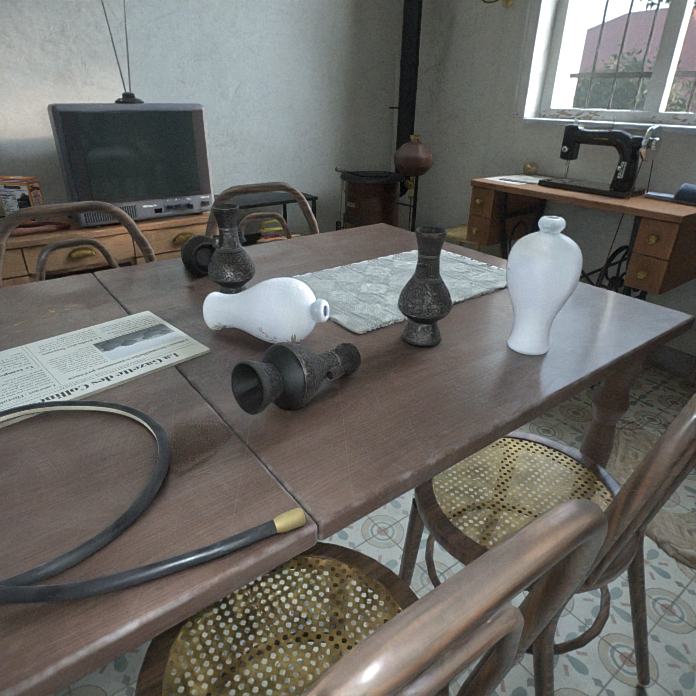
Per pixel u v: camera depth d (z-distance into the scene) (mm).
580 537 317
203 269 1041
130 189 2006
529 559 291
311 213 1564
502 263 1199
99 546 432
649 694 1046
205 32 2396
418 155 2573
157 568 407
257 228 2949
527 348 774
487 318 902
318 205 3146
